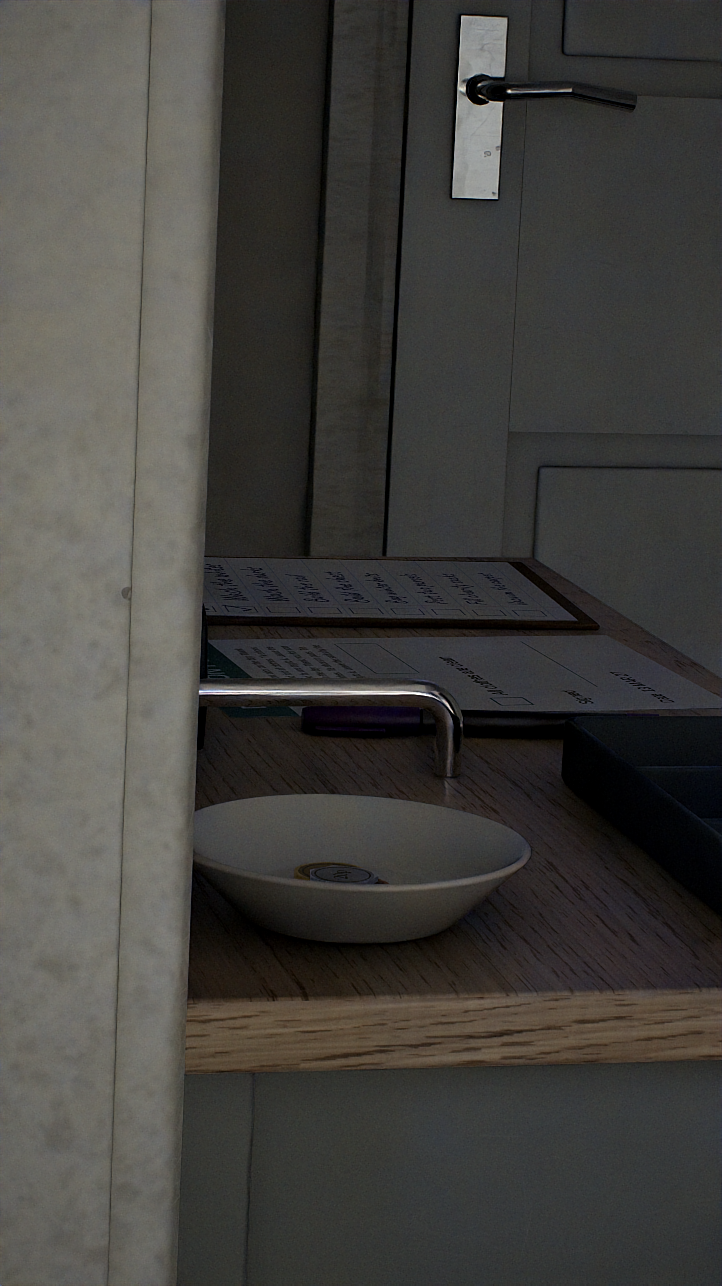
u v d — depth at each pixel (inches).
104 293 30.03
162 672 30.96
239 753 47.84
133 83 29.71
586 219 108.39
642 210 108.75
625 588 111.44
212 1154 37.03
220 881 38.30
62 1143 31.53
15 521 30.26
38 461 30.20
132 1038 31.61
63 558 30.42
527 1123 38.14
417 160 106.77
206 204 30.23
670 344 109.86
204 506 31.06
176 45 29.84
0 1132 31.38
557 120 107.53
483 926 39.56
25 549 30.33
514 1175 38.23
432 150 106.81
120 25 29.58
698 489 111.32
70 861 31.00
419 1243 38.14
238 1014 36.27
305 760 47.61
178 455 30.59
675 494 111.17
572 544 110.72
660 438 111.00
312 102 105.65
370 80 105.16
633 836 43.63
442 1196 38.08
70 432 30.21
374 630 57.50
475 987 37.11
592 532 110.80
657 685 53.91
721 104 108.63
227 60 104.80
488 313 108.28
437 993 36.84
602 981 37.56
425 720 49.40
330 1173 37.73
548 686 53.42
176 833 31.31
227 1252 37.30
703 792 44.34
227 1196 37.17
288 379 107.26
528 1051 37.11
